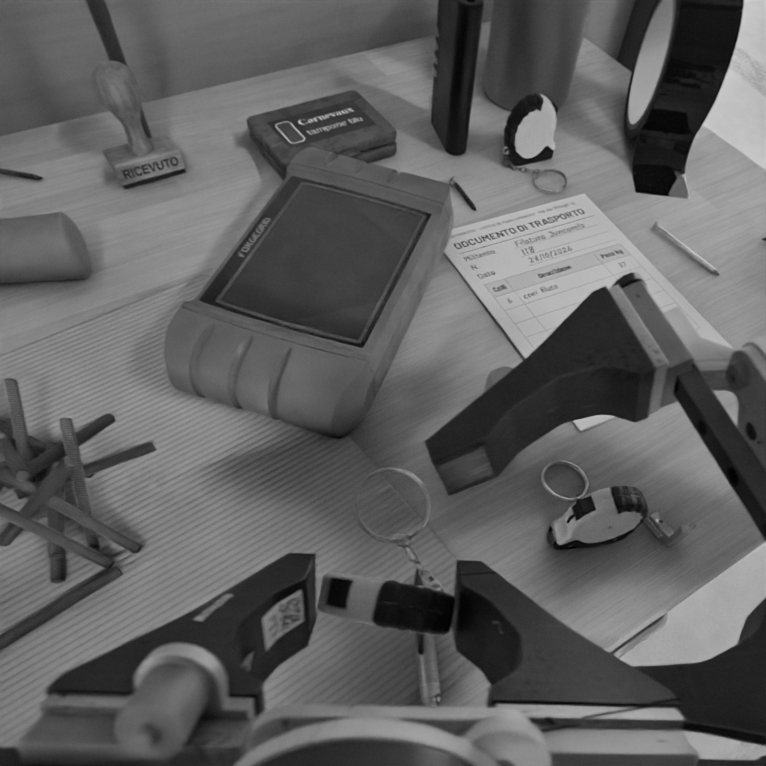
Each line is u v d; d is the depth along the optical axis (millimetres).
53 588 261
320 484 297
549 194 428
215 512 285
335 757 70
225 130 433
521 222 408
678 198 439
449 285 376
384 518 291
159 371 322
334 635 262
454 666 259
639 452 327
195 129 431
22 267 326
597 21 628
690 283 396
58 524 264
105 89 345
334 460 304
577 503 266
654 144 444
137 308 341
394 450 314
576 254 397
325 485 297
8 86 405
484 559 289
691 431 336
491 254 390
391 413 326
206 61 458
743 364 143
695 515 310
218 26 444
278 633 152
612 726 106
